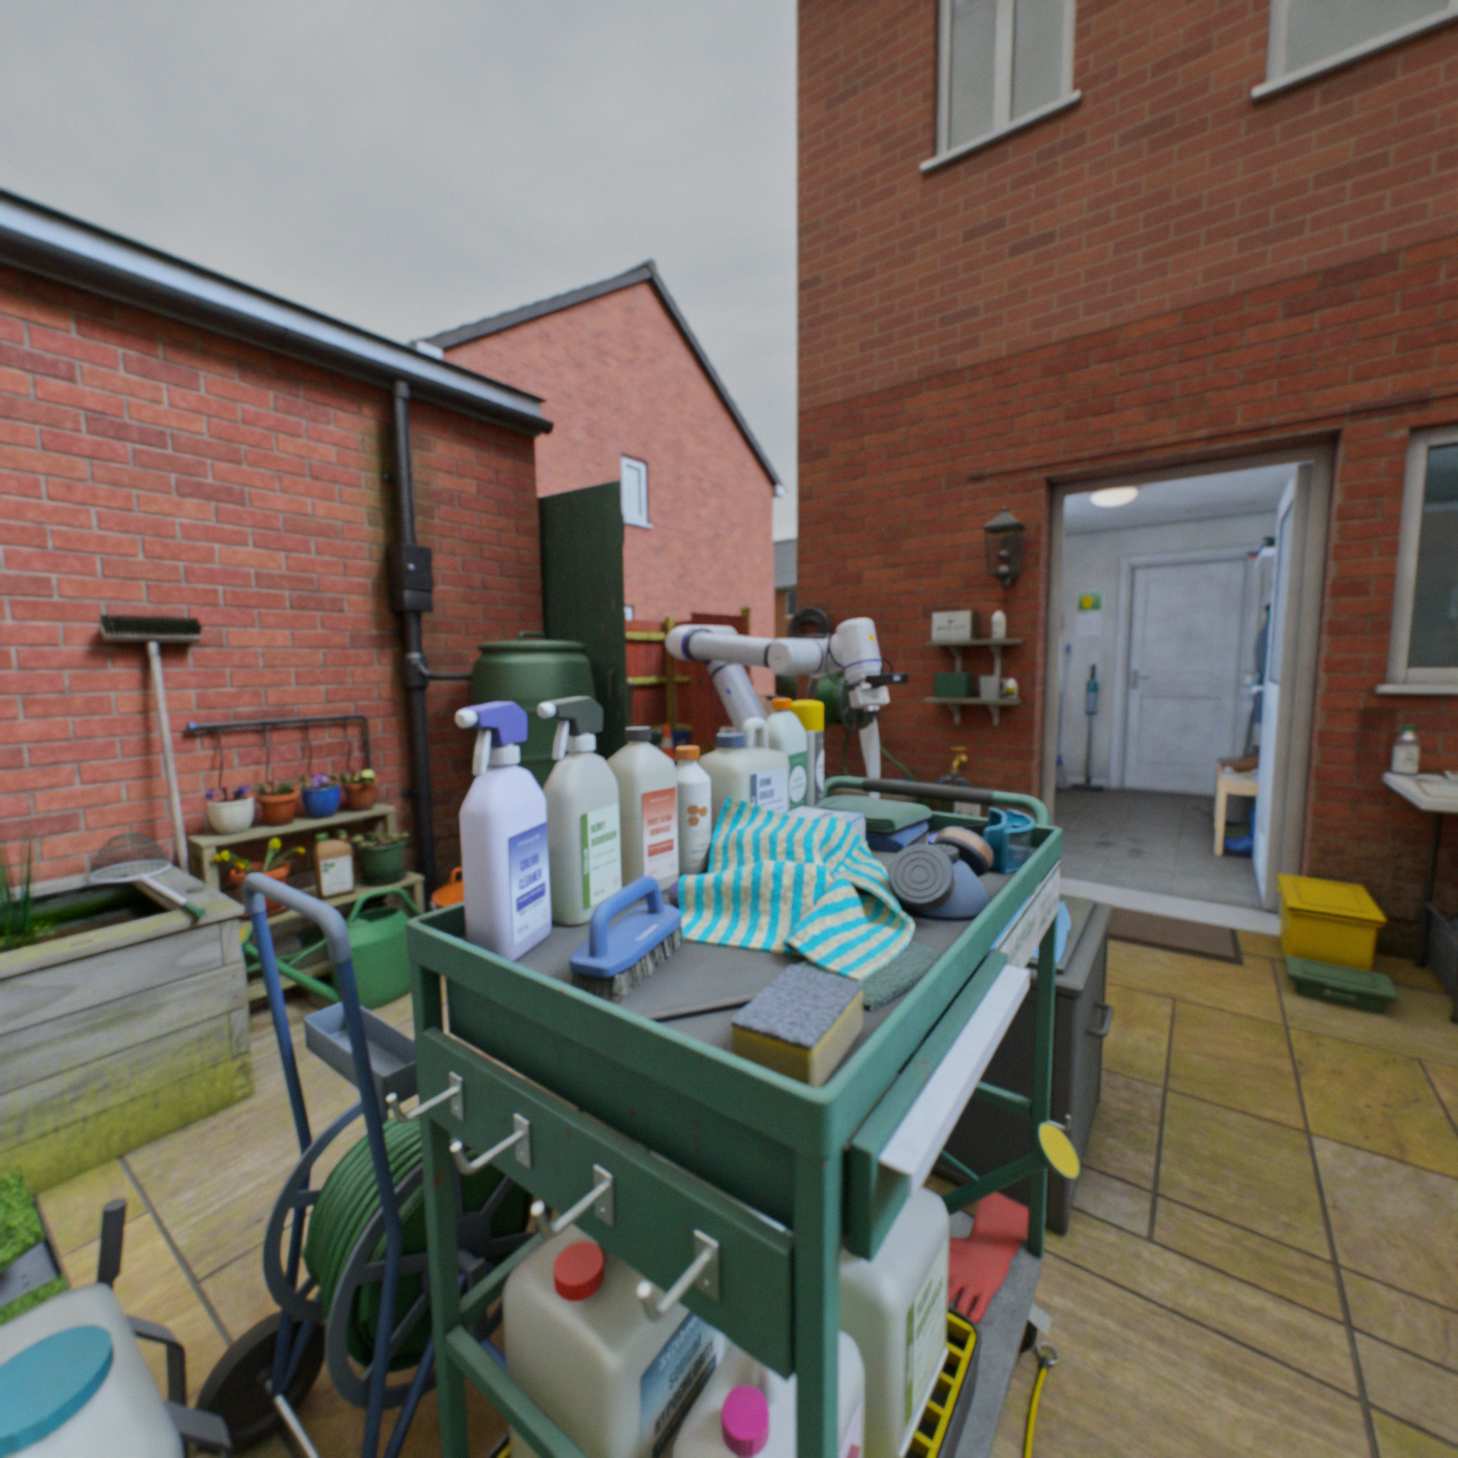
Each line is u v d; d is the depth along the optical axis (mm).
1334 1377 1092
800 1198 437
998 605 3384
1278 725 2992
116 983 1601
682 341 11073
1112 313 2980
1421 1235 1357
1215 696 5554
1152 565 5712
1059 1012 1328
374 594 2805
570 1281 713
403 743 2939
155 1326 873
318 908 792
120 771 2174
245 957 2342
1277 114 2599
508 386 3221
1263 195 2644
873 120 3536
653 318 10489
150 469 2199
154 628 2187
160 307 2180
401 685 2918
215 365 2323
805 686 4104
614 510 3212
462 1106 677
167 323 2212
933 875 778
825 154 3712
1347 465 2572
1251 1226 1384
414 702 2879
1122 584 5828
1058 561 3389
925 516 3563
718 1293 482
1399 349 2461
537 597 3483
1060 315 3102
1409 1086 1825
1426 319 2413
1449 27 2318
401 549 2755
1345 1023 2142
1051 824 3524
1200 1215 1412
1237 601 5410
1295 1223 1389
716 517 12072
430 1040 709
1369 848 2634
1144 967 2548
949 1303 1073
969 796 1243
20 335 1945
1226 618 5464
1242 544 5324
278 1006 971
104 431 2101
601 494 3249
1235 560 5394
